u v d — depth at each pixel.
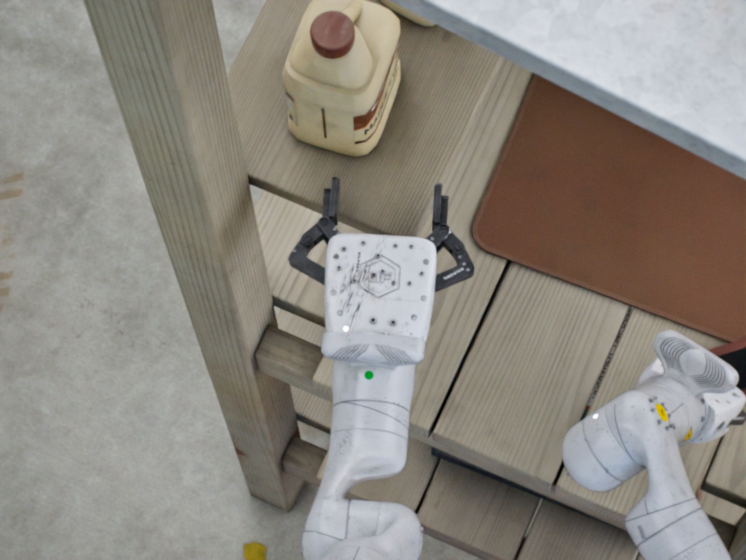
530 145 2.271
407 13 1.910
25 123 3.234
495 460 2.156
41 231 3.171
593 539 2.639
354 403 1.738
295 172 1.875
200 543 2.998
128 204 3.183
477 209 2.250
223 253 1.900
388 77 1.821
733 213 2.239
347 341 1.712
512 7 0.923
